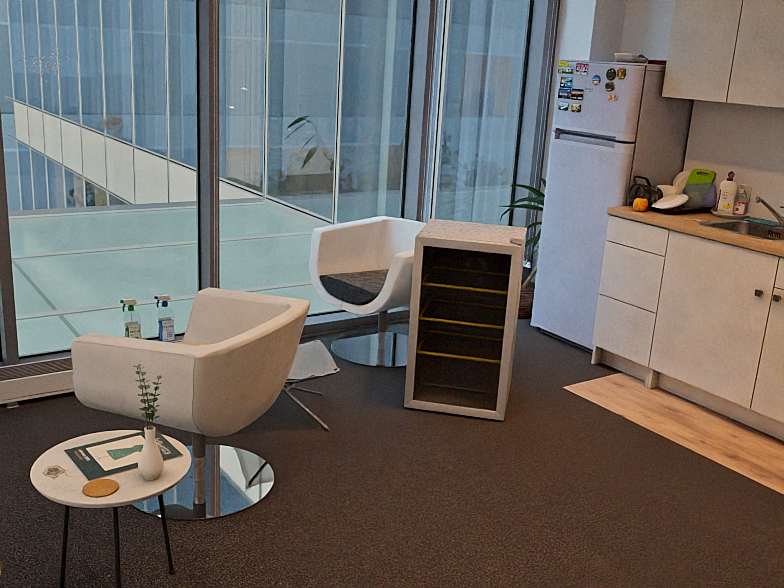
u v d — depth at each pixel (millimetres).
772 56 3925
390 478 3329
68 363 3939
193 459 3187
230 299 3311
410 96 5023
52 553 2716
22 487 3098
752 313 3836
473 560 2819
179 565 2695
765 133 4326
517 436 3769
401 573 2725
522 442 3713
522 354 4824
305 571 2705
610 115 4526
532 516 3114
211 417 2777
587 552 2904
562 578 2749
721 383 4015
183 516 2955
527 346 4964
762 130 4337
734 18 4063
